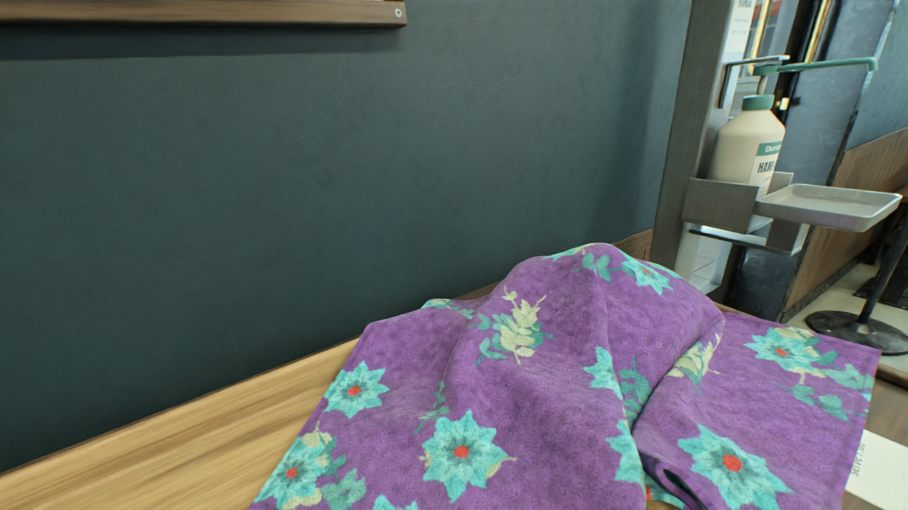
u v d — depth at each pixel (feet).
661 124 2.326
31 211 0.984
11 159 0.934
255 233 1.294
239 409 1.113
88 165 1.012
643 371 1.100
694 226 2.173
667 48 2.112
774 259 5.109
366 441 1.004
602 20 1.792
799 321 5.714
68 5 0.862
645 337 1.118
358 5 1.174
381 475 0.910
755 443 0.927
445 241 1.743
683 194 2.072
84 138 0.991
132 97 1.013
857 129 4.414
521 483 0.827
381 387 1.194
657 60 2.102
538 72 1.697
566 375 1.028
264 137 1.210
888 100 4.675
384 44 1.308
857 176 5.070
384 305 1.683
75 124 0.973
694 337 1.175
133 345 1.213
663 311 1.169
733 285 5.633
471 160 1.666
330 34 1.210
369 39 1.277
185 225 1.177
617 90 2.012
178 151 1.105
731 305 5.782
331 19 1.148
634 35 1.940
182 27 1.018
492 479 0.854
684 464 0.867
